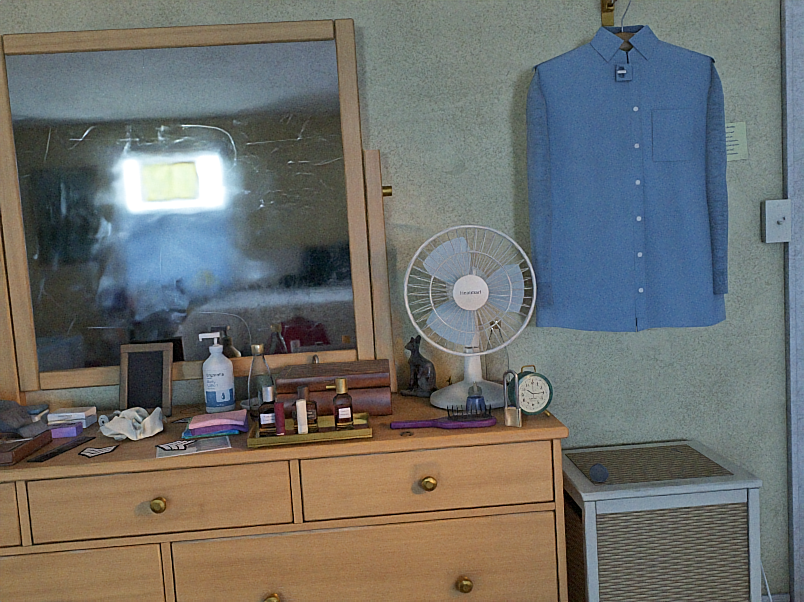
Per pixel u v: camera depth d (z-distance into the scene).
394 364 1.897
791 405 2.033
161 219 1.845
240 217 1.855
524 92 1.942
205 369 1.787
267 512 1.473
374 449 1.461
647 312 1.876
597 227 1.842
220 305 1.871
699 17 1.951
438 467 1.485
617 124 1.819
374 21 1.904
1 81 1.787
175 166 1.835
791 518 2.069
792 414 2.034
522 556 1.511
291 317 1.884
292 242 1.868
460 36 1.920
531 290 1.988
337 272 1.881
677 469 1.773
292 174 1.854
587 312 1.862
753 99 1.978
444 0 1.910
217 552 1.474
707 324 1.885
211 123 1.832
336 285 1.884
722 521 1.693
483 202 1.960
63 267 1.841
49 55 1.796
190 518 1.465
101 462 1.437
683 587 1.702
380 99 1.922
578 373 2.015
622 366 2.021
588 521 1.666
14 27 1.855
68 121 1.812
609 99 1.816
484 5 1.917
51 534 1.452
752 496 1.684
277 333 1.886
